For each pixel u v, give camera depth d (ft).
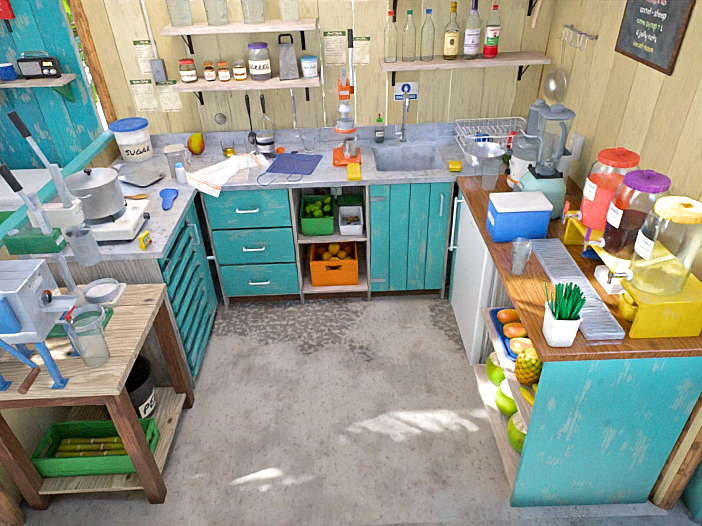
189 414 8.511
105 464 7.065
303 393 8.799
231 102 10.342
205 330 9.680
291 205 9.512
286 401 8.665
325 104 10.411
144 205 8.019
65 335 6.513
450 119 10.649
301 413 8.443
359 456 7.732
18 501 7.229
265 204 9.414
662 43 6.276
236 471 7.596
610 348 5.395
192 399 8.641
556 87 8.891
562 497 6.892
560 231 7.397
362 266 11.347
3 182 10.455
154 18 9.460
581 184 8.631
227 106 10.392
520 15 9.570
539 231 7.095
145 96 10.224
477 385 8.818
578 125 8.661
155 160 10.182
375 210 9.539
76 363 6.124
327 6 9.405
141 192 8.969
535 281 6.414
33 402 6.033
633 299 5.868
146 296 7.186
